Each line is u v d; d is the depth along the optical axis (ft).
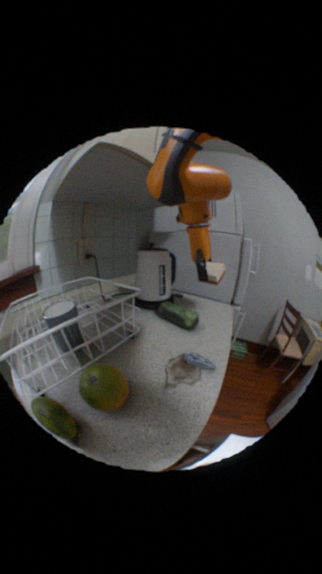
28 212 0.425
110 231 1.661
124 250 2.042
